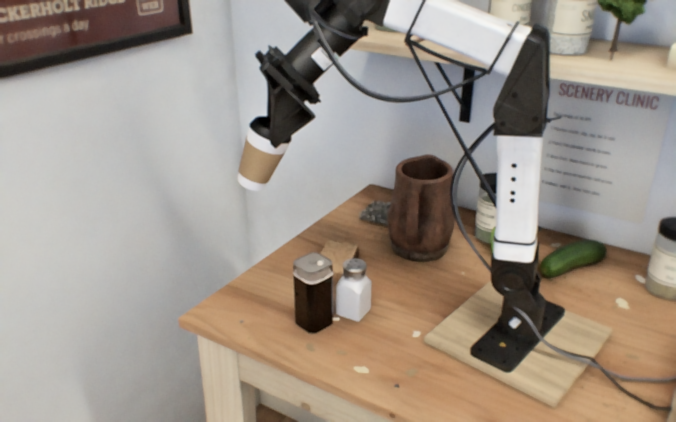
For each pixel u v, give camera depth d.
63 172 1.304
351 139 1.559
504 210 0.931
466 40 0.847
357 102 1.508
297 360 0.991
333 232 1.351
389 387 0.941
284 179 1.726
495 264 0.964
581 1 1.027
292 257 1.260
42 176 1.266
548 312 1.073
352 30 0.903
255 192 1.803
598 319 1.096
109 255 1.458
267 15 1.546
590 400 0.926
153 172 1.507
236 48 1.635
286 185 1.731
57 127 1.267
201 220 1.692
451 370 0.975
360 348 1.017
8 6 1.122
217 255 1.785
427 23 0.855
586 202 1.313
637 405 0.919
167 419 1.782
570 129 1.272
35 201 1.267
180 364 1.769
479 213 1.306
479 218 1.308
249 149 0.956
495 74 1.310
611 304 1.135
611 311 1.116
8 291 1.266
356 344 1.026
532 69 0.814
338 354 1.004
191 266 1.704
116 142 1.396
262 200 1.801
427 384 0.948
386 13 0.859
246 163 0.967
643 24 1.140
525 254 0.940
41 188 1.271
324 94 1.549
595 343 1.020
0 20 1.117
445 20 0.846
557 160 1.309
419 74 1.398
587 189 1.301
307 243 1.309
